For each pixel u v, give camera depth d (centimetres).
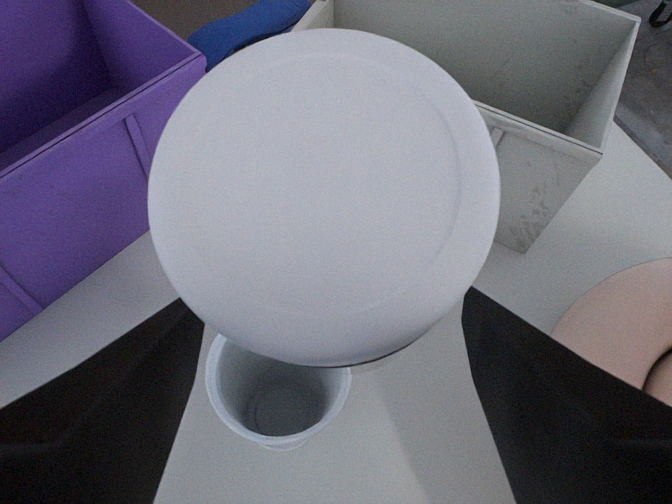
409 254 9.5
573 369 8.8
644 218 43.8
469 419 34.5
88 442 7.8
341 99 10.3
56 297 36.4
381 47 10.5
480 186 9.7
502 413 10.4
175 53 34.4
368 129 10.2
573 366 8.9
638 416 7.6
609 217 43.6
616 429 7.3
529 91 45.4
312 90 10.4
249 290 9.5
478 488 32.4
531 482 9.5
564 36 40.4
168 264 9.8
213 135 10.3
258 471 32.0
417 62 10.4
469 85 47.7
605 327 31.5
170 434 10.8
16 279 32.4
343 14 47.7
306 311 9.4
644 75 180.8
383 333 9.2
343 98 10.3
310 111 10.3
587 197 44.4
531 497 9.5
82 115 44.5
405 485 32.2
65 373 8.8
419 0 43.4
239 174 10.1
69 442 7.4
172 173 10.1
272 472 32.1
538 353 9.4
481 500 32.1
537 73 43.8
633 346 30.9
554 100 45.0
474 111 10.2
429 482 32.4
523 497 9.8
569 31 39.9
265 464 32.3
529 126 31.4
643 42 189.7
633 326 31.4
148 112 32.2
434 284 9.3
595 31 39.1
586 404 7.9
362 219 9.7
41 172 28.8
